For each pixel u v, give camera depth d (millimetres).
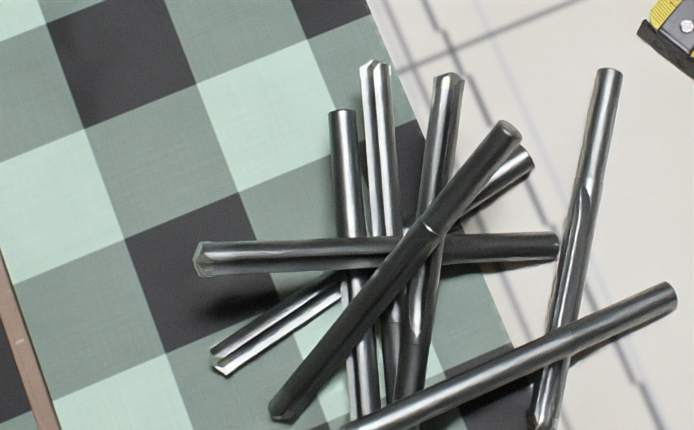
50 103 535
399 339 499
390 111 511
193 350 512
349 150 507
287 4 546
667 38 536
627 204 530
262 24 544
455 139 491
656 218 529
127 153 531
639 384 513
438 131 491
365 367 496
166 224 524
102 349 512
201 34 543
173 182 528
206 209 525
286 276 519
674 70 544
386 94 510
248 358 505
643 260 525
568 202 530
